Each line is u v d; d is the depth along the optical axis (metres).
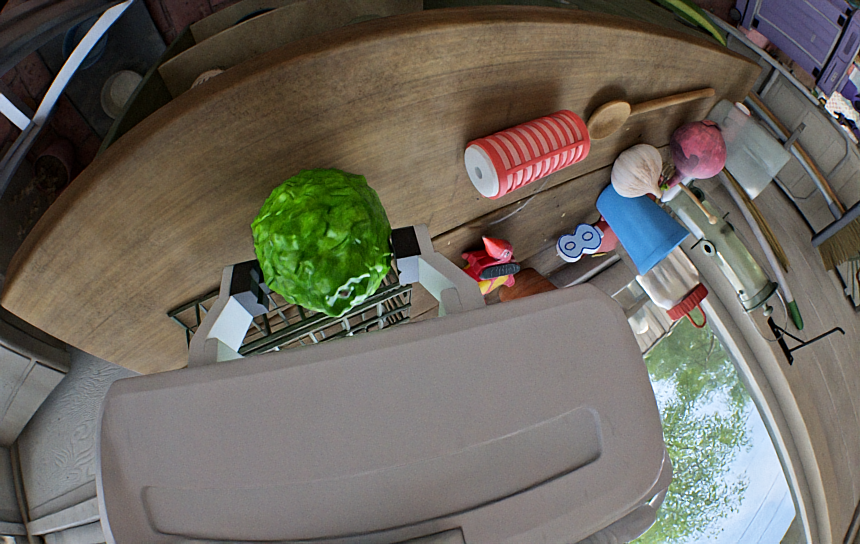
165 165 0.072
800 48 0.622
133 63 0.315
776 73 0.511
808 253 0.635
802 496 0.313
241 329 0.105
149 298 0.106
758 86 0.646
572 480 0.066
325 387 0.074
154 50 0.334
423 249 0.112
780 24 0.639
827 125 0.431
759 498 0.373
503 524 0.059
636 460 0.068
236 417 0.067
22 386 0.183
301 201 0.090
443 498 0.065
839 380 0.418
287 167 0.107
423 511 0.063
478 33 0.097
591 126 0.175
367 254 0.101
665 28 0.146
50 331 0.064
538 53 0.117
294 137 0.098
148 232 0.084
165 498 0.051
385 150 0.129
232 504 0.056
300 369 0.076
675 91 0.198
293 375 0.075
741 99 0.295
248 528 0.054
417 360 0.080
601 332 0.088
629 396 0.078
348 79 0.091
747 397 0.491
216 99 0.068
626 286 0.611
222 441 0.063
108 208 0.064
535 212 0.264
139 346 0.120
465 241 0.242
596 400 0.077
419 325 0.087
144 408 0.062
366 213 0.097
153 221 0.083
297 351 0.080
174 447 0.058
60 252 0.054
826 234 0.441
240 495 0.058
